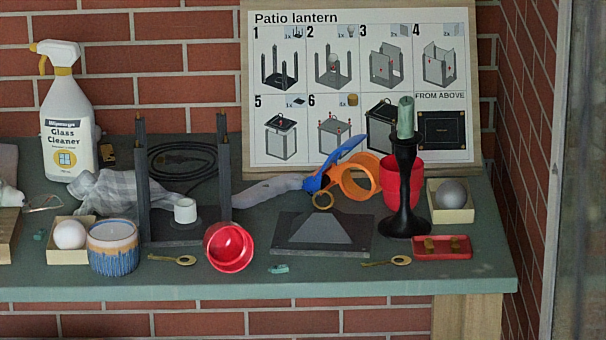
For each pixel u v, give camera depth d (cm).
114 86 298.5
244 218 268.2
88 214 267.0
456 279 247.6
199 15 292.6
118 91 299.0
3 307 319.7
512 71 278.3
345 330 323.6
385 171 265.0
